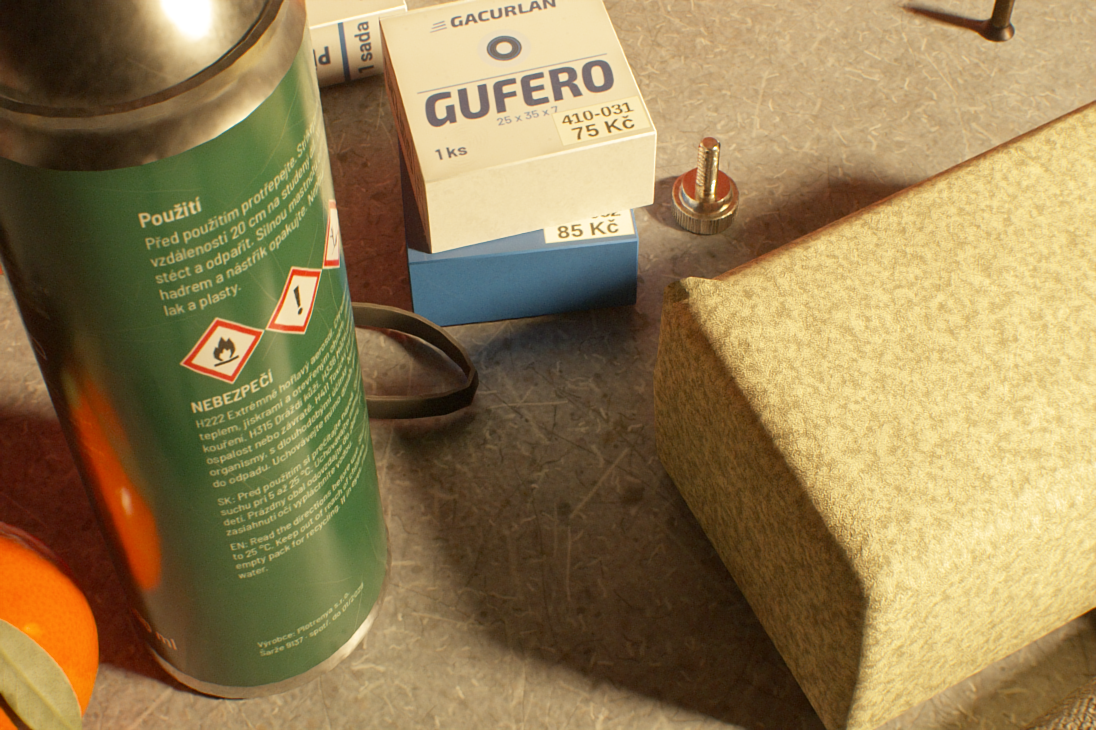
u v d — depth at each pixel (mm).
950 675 350
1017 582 333
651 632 372
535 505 394
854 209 452
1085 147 378
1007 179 372
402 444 406
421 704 362
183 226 256
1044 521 321
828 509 319
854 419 331
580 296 425
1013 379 336
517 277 417
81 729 359
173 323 271
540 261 413
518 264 413
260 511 314
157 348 274
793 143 468
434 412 406
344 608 356
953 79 484
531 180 401
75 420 300
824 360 340
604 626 373
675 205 447
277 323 284
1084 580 350
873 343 343
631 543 387
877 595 310
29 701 322
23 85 240
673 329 356
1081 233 361
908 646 327
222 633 342
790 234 447
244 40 249
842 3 506
